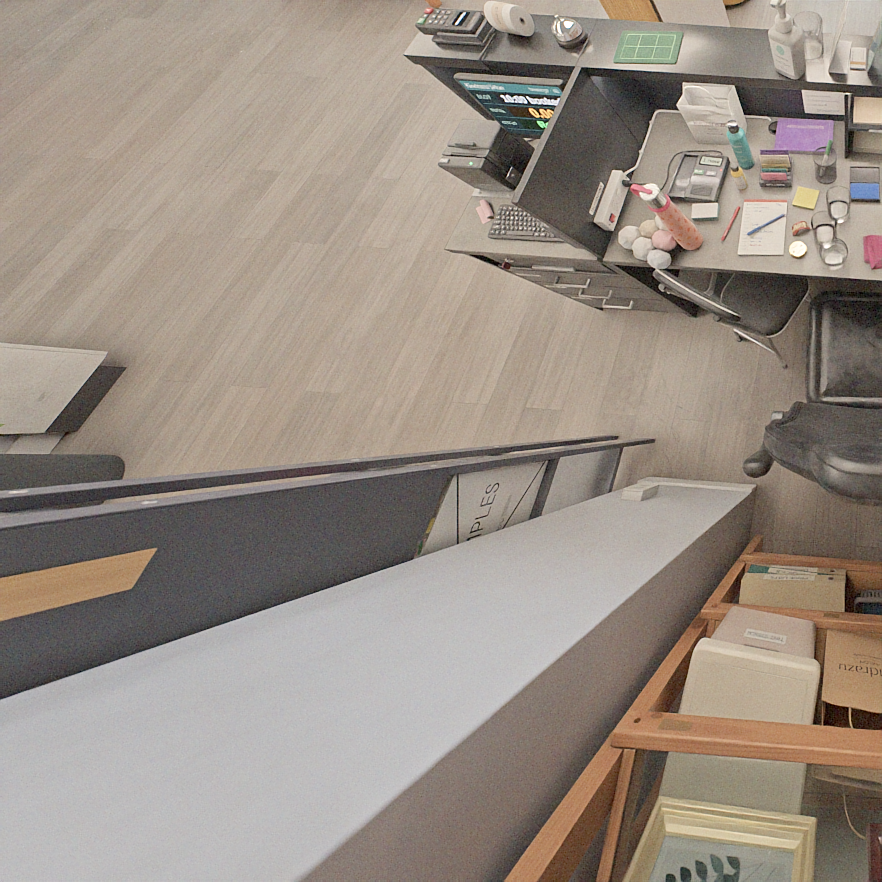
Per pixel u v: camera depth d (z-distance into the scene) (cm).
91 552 39.9
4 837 25.6
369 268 186.7
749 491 145.4
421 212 199.0
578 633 51.9
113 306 177.4
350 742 34.1
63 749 31.6
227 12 253.9
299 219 196.2
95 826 26.6
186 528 45.6
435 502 73.6
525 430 160.3
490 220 114.5
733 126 106.2
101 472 147.1
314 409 162.0
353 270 186.2
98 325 173.9
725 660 68.7
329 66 237.0
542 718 45.2
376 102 226.7
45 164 206.2
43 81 228.4
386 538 66.0
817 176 119.4
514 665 45.0
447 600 57.5
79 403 157.3
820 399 123.9
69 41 241.3
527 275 133.1
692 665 68.3
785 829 49.5
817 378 126.6
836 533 148.3
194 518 46.1
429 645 47.4
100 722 34.2
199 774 30.5
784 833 49.2
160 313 176.5
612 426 161.5
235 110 222.5
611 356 172.6
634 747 53.4
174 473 152.2
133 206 197.4
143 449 155.2
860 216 117.2
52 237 190.1
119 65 234.3
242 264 186.3
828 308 135.4
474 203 116.6
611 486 131.2
